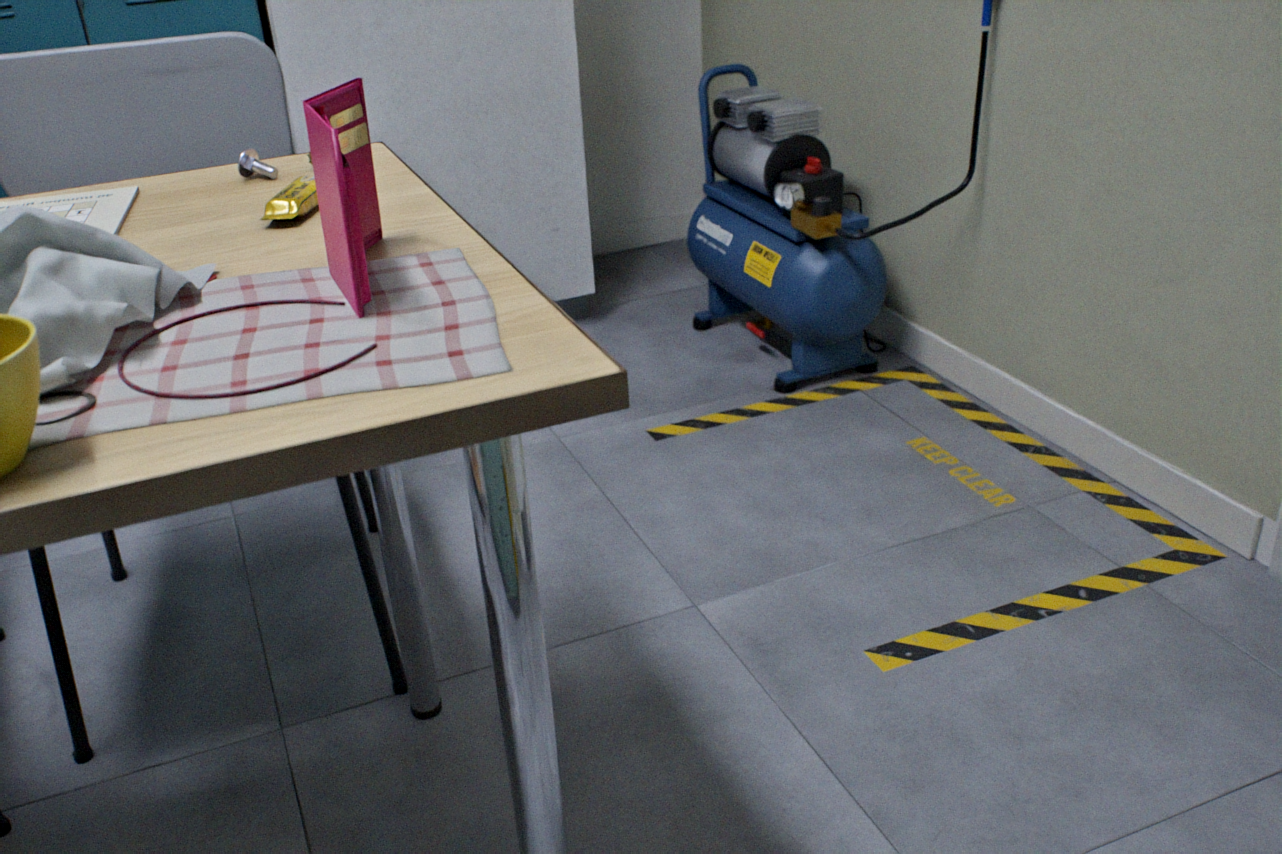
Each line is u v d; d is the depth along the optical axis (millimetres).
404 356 738
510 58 2365
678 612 1703
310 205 1038
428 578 1820
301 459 645
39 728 1560
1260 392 1654
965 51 2071
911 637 1617
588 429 2239
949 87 2135
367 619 1734
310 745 1498
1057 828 1303
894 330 2469
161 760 1490
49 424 680
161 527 2010
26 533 604
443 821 1368
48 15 2016
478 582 1802
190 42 1533
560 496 2020
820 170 2218
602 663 1610
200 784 1448
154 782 1457
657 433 2205
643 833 1334
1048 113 1915
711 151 2469
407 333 774
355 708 1557
